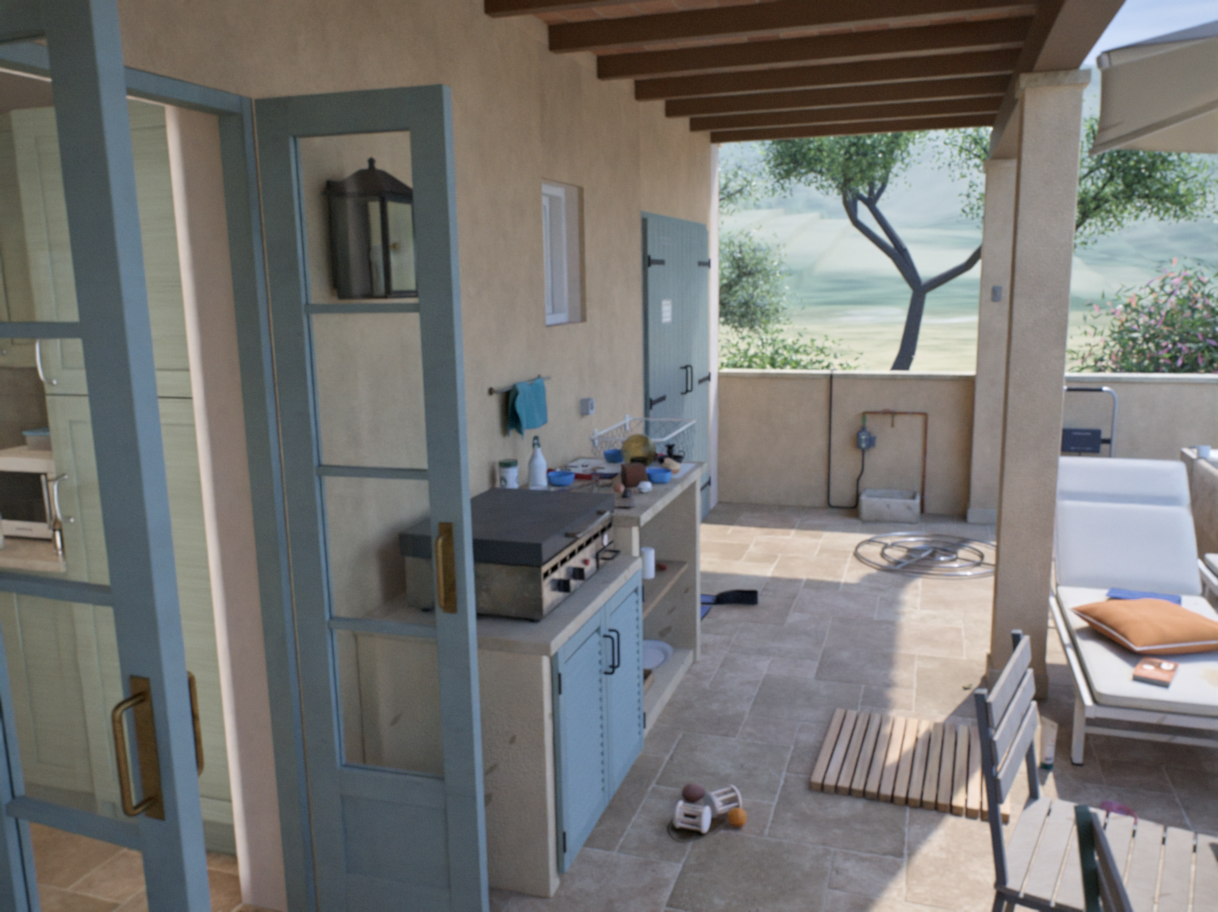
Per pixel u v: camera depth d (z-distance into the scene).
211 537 2.529
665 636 4.393
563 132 4.124
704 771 3.405
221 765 2.826
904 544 6.205
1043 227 3.632
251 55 2.253
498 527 2.802
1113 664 3.361
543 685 2.602
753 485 7.366
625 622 3.240
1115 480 4.461
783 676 4.201
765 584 5.453
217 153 2.317
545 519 2.885
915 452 6.956
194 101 2.093
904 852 2.908
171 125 2.342
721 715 3.836
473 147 3.338
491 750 2.688
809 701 3.947
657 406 5.607
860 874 2.803
